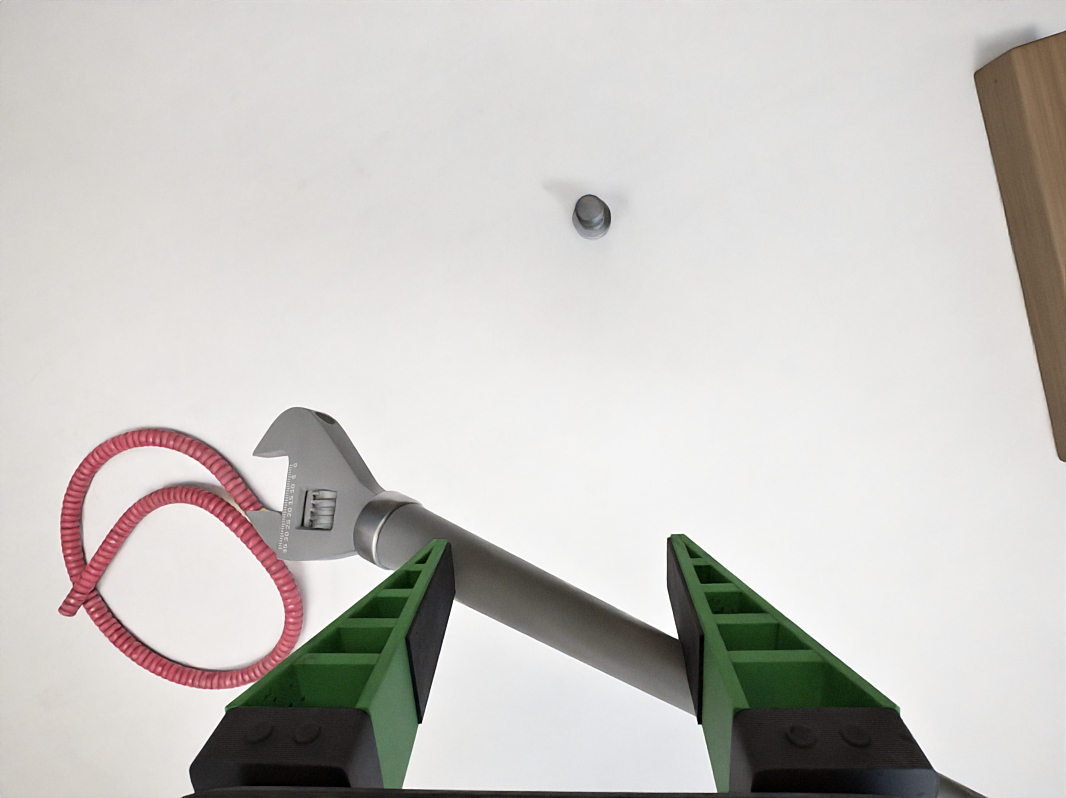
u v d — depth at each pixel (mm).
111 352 564
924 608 488
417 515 197
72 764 645
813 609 501
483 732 564
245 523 532
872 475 479
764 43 446
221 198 526
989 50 425
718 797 83
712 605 141
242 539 528
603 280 488
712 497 500
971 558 477
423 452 532
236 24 502
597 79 467
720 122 458
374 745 110
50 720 640
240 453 559
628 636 154
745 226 466
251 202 522
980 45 425
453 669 559
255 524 237
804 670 115
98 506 591
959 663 490
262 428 552
